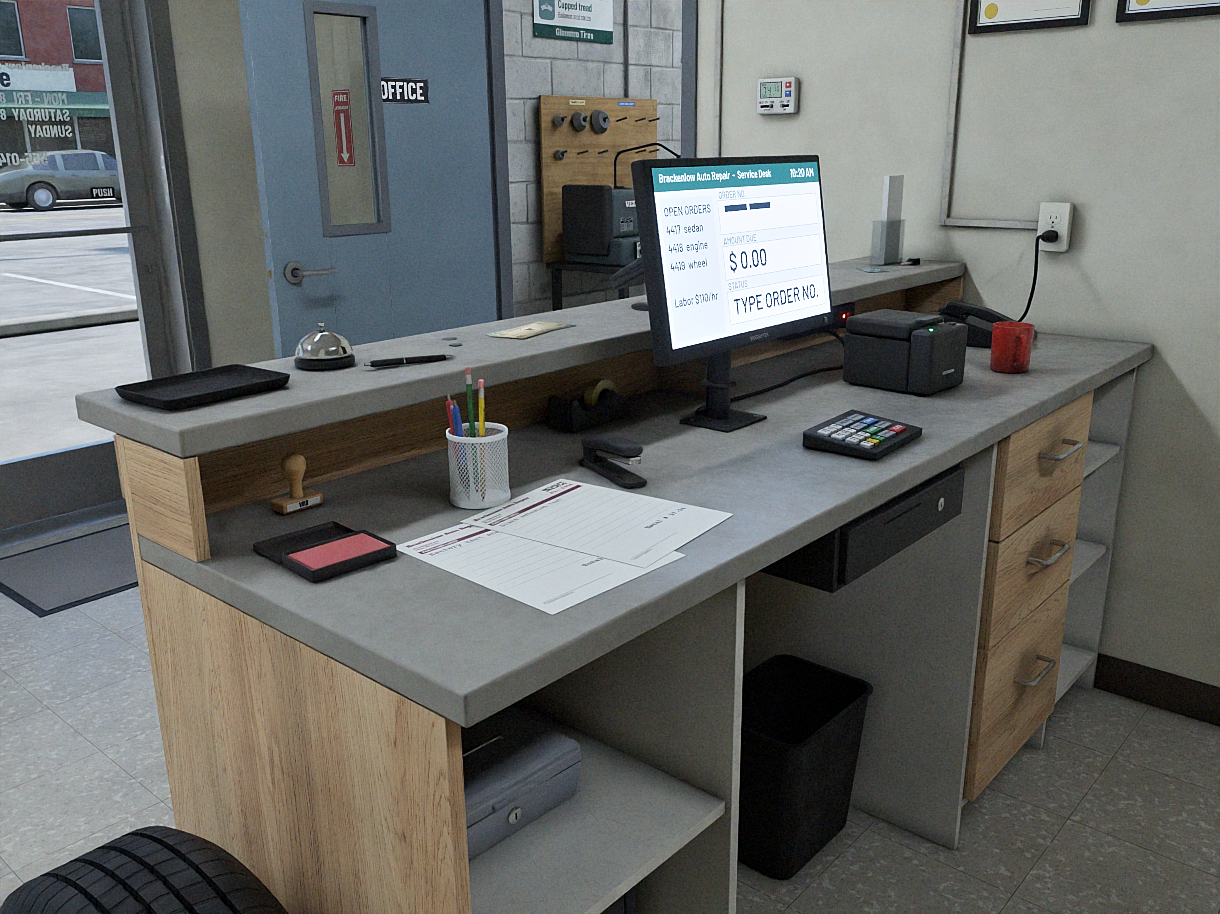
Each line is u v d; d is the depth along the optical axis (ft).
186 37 12.907
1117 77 7.747
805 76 9.410
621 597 3.612
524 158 17.489
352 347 5.352
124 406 4.170
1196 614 8.219
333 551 3.932
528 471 5.026
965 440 5.474
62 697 8.934
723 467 5.052
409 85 11.267
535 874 4.061
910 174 8.965
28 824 7.250
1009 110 8.308
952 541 6.378
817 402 6.298
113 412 4.160
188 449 3.852
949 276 8.614
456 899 3.259
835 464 5.078
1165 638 8.416
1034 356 7.565
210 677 4.109
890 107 8.950
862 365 6.641
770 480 4.849
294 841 3.935
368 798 3.485
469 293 12.411
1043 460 6.587
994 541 6.300
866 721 7.099
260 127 10.138
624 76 18.957
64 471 13.249
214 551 4.071
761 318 5.614
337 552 3.922
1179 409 7.970
